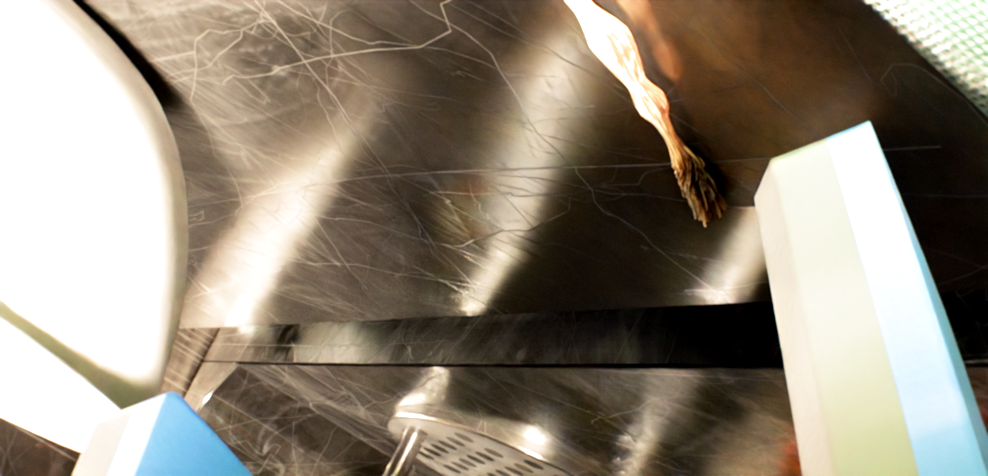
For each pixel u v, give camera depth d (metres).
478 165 0.256
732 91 0.195
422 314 0.351
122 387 0.254
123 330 0.251
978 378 0.244
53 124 0.236
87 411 0.320
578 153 0.234
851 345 0.074
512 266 0.294
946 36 0.160
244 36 0.249
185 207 0.284
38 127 0.233
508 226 0.276
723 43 0.186
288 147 0.289
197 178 0.333
